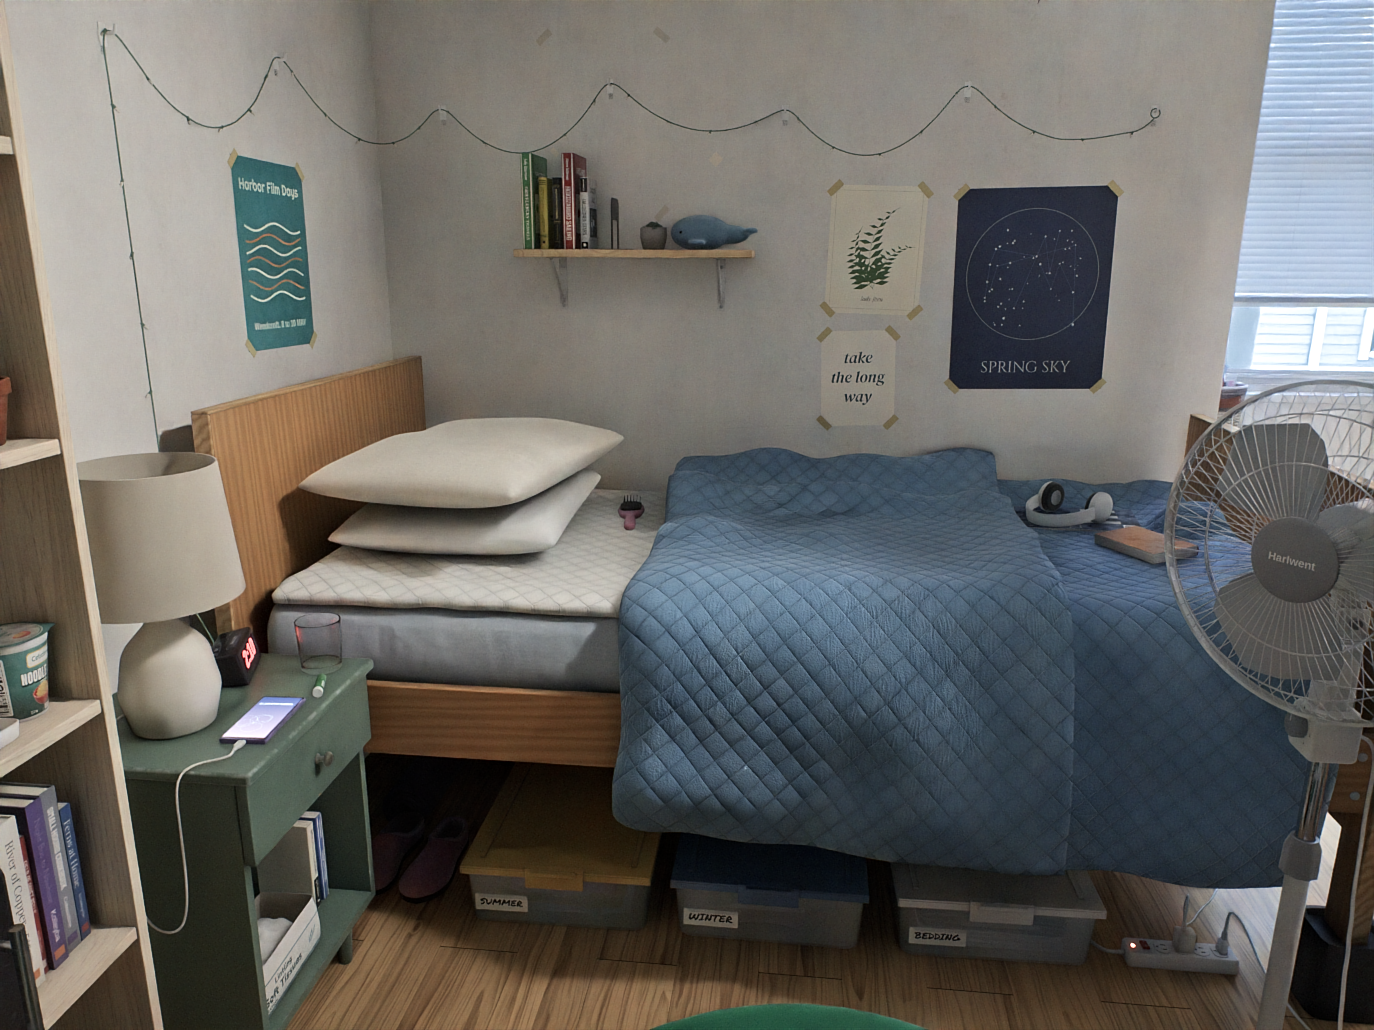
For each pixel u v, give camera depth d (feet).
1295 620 4.092
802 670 5.699
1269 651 4.409
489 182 8.976
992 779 5.605
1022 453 9.046
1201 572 6.496
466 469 6.480
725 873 6.641
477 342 9.362
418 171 9.023
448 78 8.789
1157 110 8.134
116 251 5.618
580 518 8.177
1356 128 10.121
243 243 6.881
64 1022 4.712
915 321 8.859
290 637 6.424
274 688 5.671
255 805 4.868
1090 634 5.701
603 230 8.969
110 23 5.507
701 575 6.045
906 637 5.704
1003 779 5.586
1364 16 9.863
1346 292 10.508
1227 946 6.370
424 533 6.842
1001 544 6.601
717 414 9.275
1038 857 5.631
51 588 4.120
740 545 6.741
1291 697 5.526
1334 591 3.938
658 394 9.291
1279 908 4.750
